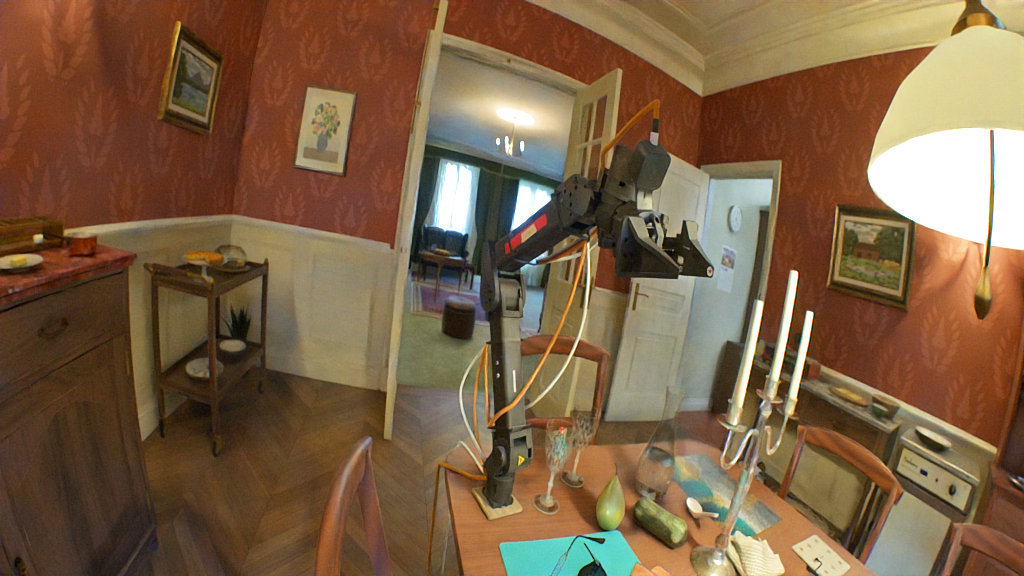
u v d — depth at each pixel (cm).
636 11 258.1
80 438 49.2
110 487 60.1
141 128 108.0
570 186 54.7
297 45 222.4
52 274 39.4
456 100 604.1
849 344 157.7
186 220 162.3
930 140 26.0
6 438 22.3
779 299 221.5
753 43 224.6
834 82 168.4
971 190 21.1
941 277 93.9
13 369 26.6
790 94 211.2
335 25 228.1
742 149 266.6
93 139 76.8
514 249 67.2
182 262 163.8
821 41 169.0
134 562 65.4
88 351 55.0
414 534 150.9
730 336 377.8
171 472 118.3
